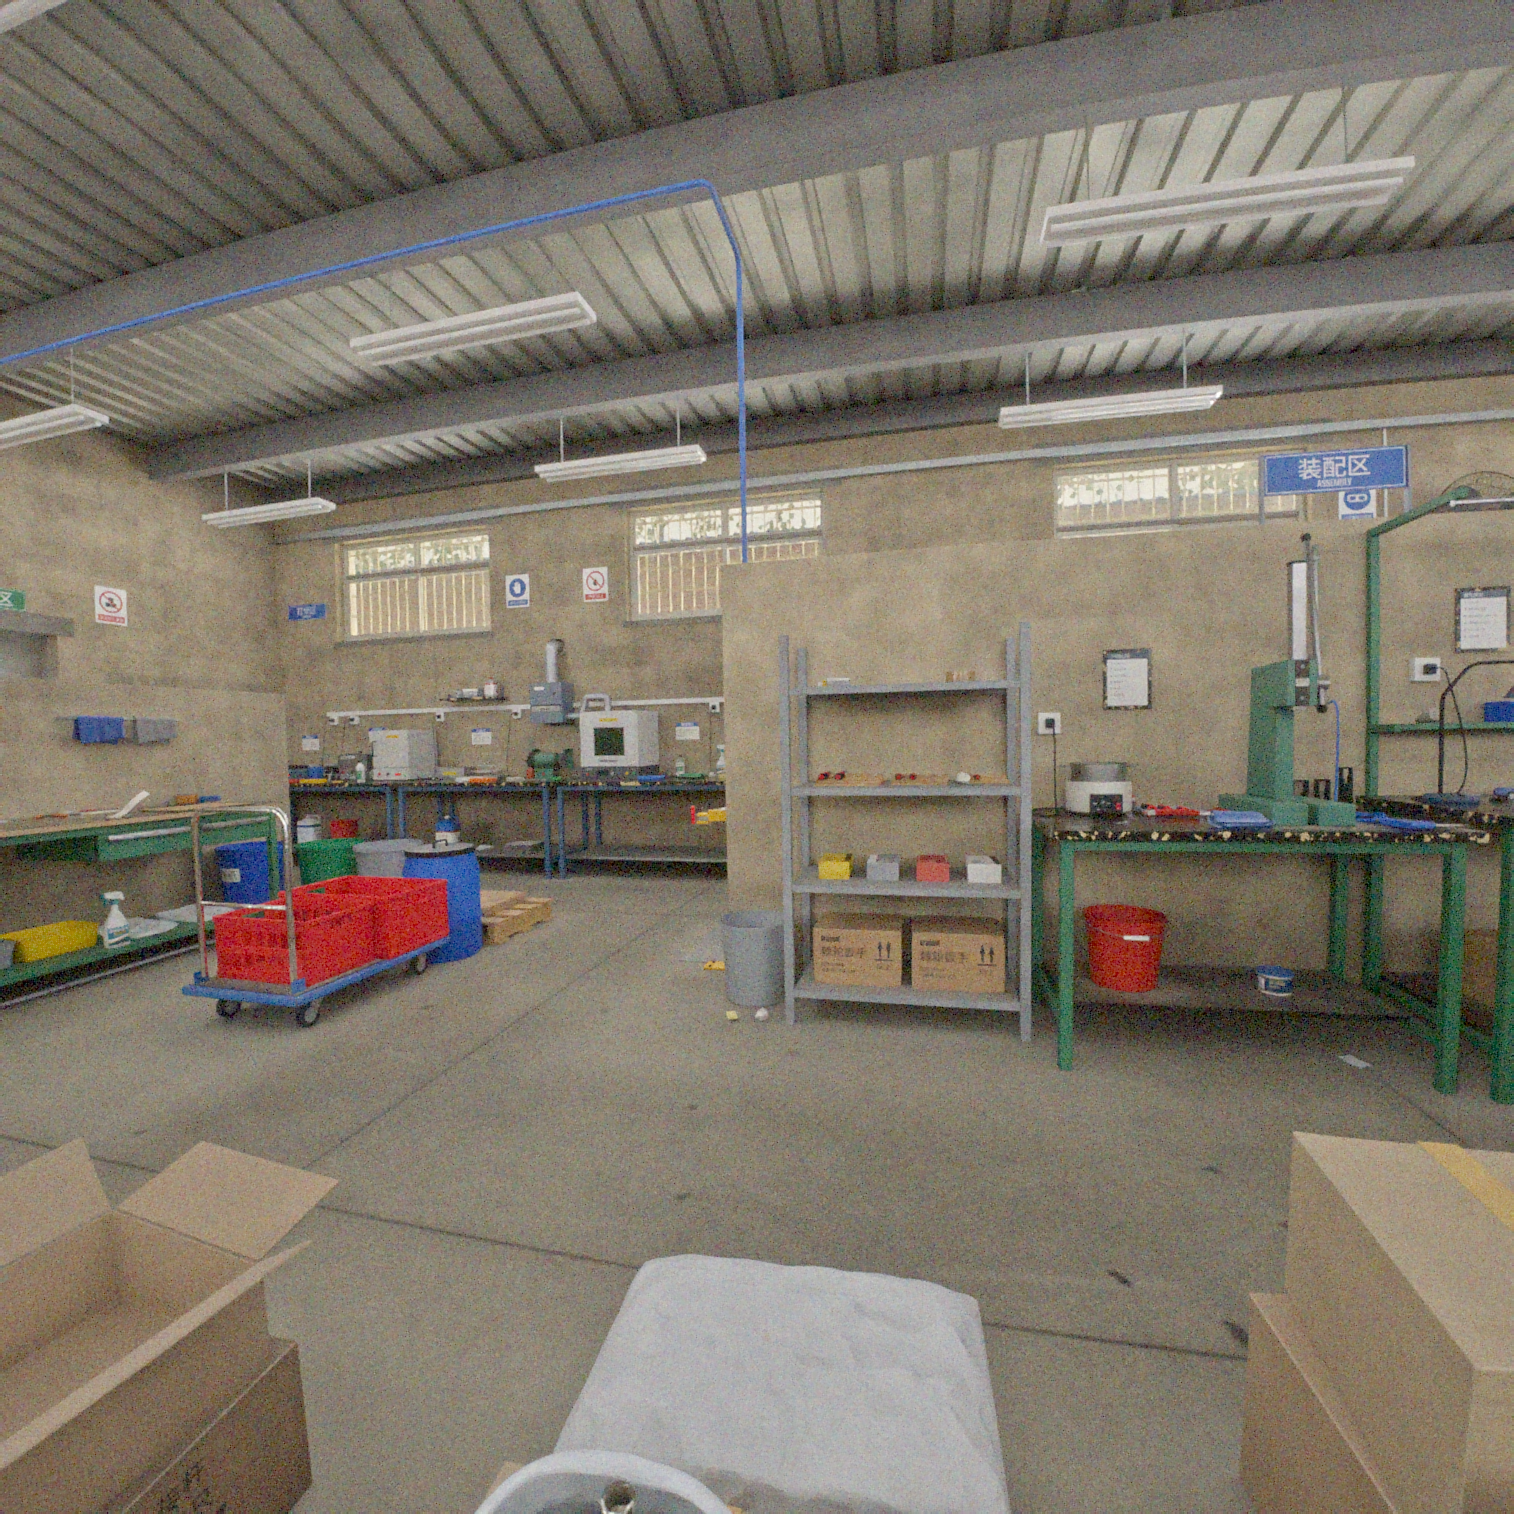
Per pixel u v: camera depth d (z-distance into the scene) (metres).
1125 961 2.430
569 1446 0.796
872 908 3.031
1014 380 5.187
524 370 4.911
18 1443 0.616
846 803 3.038
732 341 4.620
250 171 3.059
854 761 3.021
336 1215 1.598
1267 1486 0.889
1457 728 2.347
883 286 4.065
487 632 6.561
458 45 2.529
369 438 5.324
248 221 3.365
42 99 2.635
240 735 4.505
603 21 2.495
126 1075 2.293
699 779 5.569
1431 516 2.475
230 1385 0.878
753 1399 0.812
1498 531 2.425
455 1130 1.967
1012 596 2.838
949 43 2.593
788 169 2.854
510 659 6.522
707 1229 1.547
